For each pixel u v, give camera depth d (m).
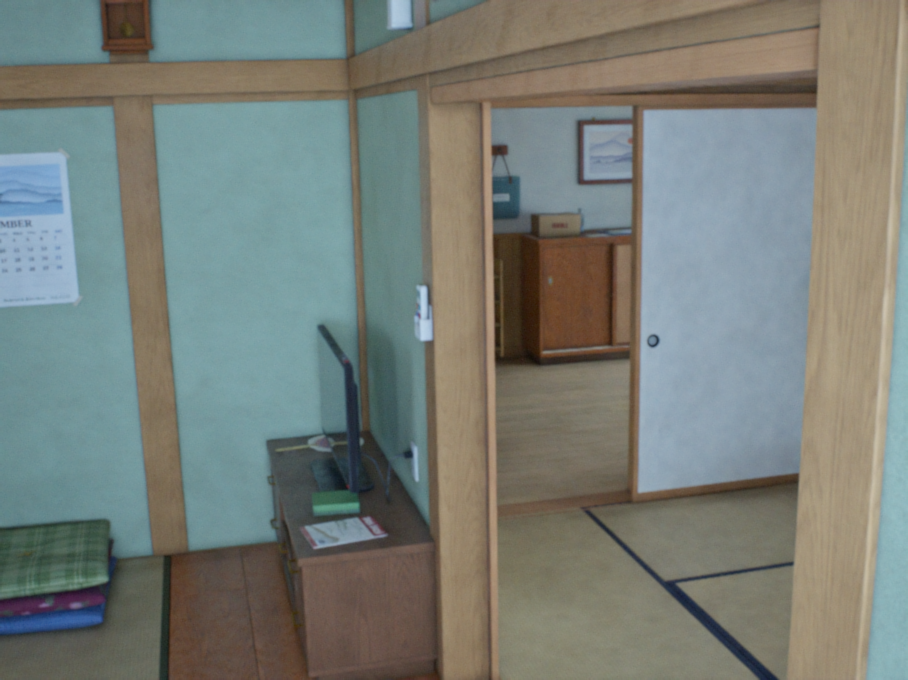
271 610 3.850
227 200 4.151
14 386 4.086
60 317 4.079
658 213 4.587
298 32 4.089
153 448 4.263
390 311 3.778
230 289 4.225
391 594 3.267
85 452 4.208
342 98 4.177
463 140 2.959
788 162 4.697
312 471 3.949
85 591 3.721
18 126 3.900
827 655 1.176
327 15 4.104
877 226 1.036
